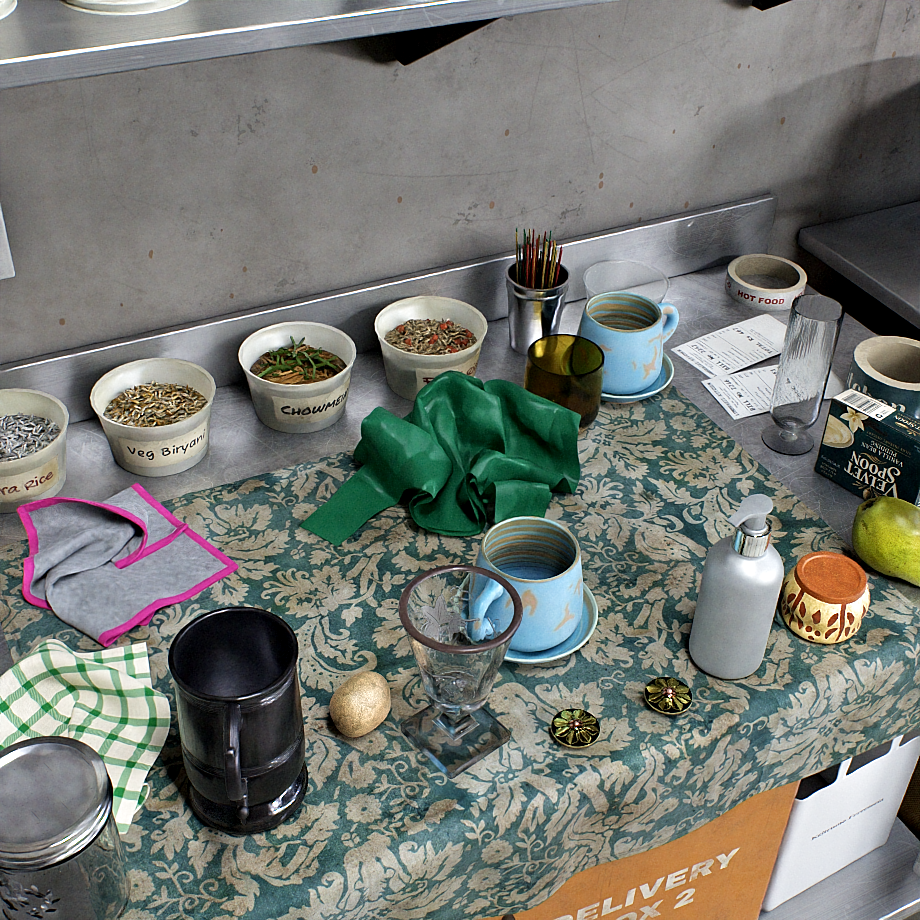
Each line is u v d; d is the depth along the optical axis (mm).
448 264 1417
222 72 1173
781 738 1056
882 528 1112
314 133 1251
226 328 1315
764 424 1330
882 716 1113
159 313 1286
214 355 1327
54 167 1151
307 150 1258
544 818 952
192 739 864
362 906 910
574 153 1409
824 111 1545
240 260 1294
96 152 1161
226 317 1314
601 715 1013
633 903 1281
